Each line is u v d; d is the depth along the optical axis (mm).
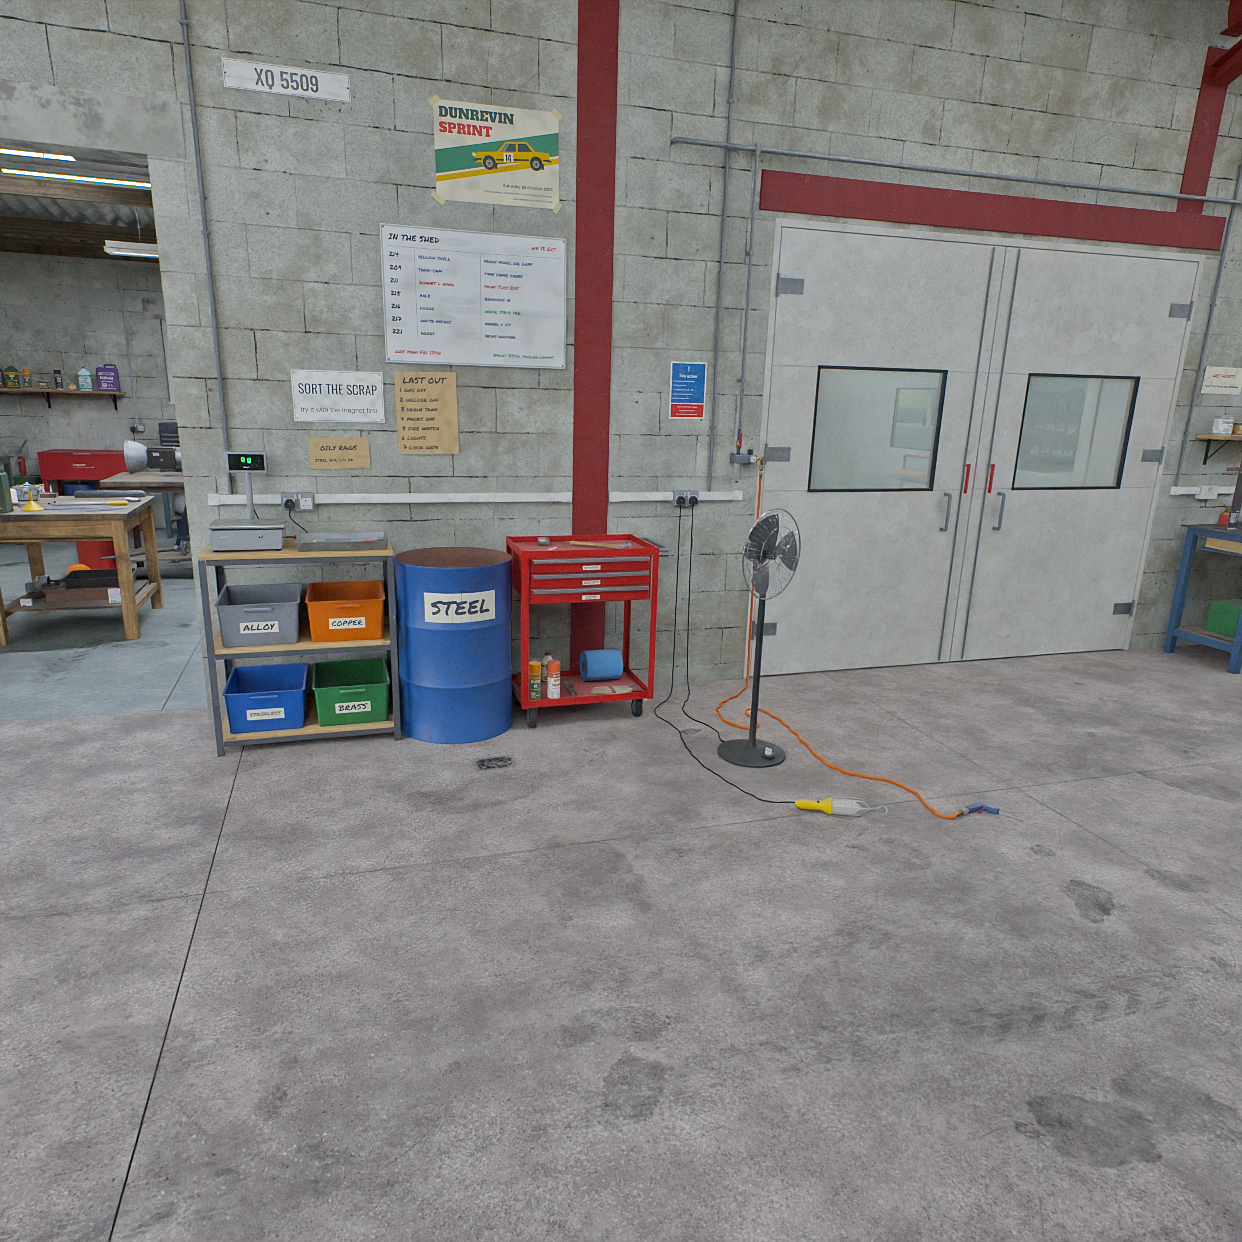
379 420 4321
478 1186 1902
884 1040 2365
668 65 4305
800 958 2696
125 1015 2385
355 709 4191
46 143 3670
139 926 2769
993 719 4779
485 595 4117
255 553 3875
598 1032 2361
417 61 3982
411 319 4237
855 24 4524
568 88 4197
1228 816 3730
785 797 3773
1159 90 5146
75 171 5306
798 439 5032
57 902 2886
